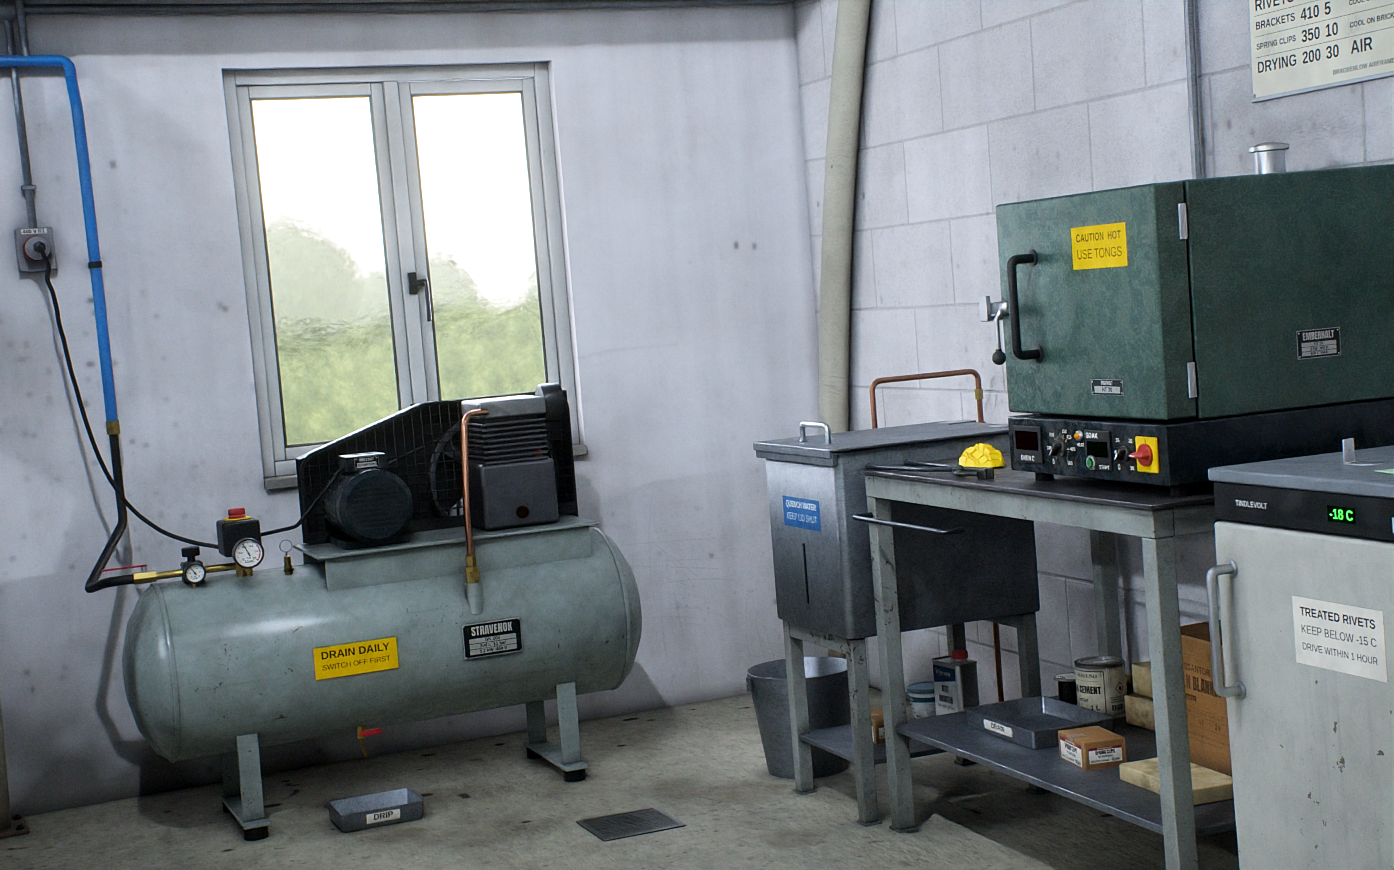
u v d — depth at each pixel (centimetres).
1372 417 360.7
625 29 583.2
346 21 553.2
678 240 591.7
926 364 547.2
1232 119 416.4
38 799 531.7
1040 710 443.0
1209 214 346.4
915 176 542.6
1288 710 321.7
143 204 535.3
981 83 506.3
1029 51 484.5
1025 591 463.2
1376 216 359.2
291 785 537.2
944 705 474.2
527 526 517.2
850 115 563.1
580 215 580.2
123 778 539.2
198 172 540.1
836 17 576.9
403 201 565.3
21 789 530.0
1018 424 389.3
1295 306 353.7
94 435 532.9
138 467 537.3
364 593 494.2
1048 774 391.7
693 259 593.7
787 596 475.7
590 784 509.6
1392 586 296.8
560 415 520.9
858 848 434.6
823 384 588.0
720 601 601.2
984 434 456.4
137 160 534.3
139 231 535.1
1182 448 346.3
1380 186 359.2
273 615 484.6
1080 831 435.4
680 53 589.8
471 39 566.3
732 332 599.3
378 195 564.1
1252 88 408.8
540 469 516.8
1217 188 346.8
